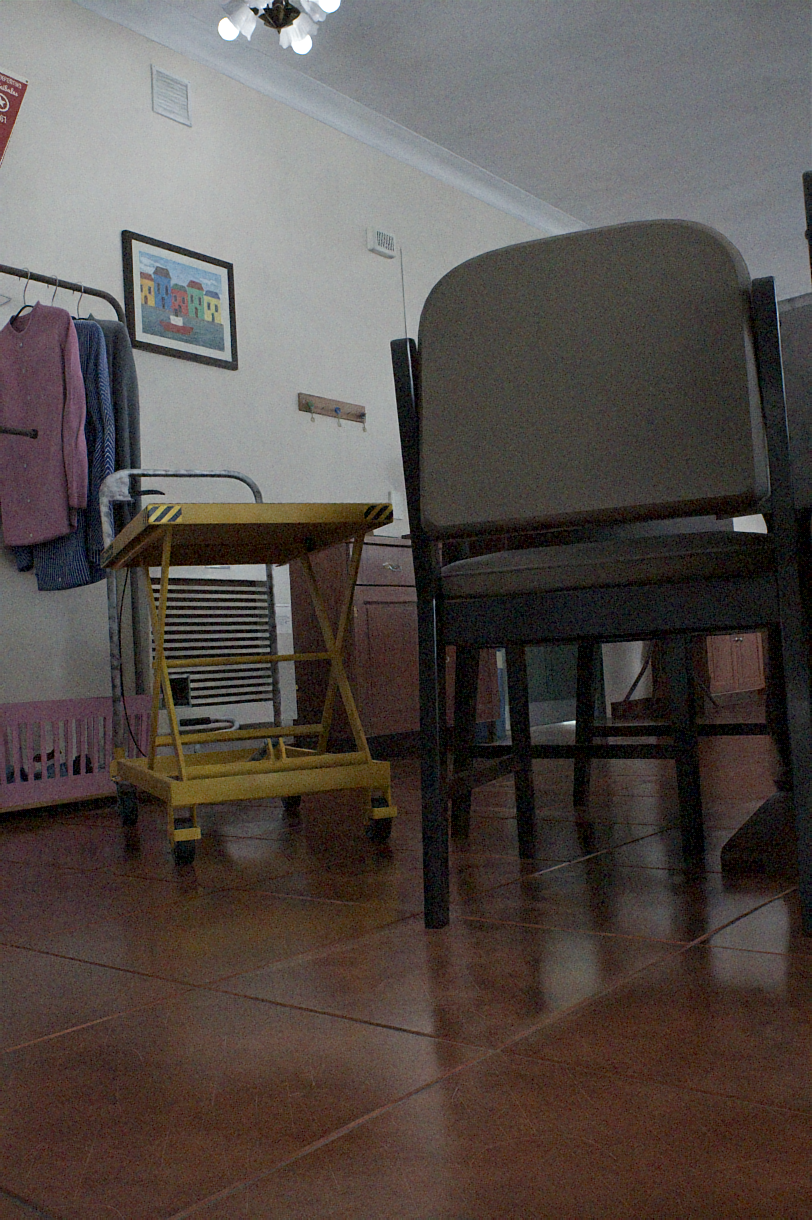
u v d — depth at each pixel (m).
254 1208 0.663
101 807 2.934
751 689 6.513
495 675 4.476
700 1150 0.703
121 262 3.596
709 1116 0.754
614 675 5.911
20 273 2.987
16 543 3.011
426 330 1.400
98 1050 0.971
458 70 4.246
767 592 1.287
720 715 5.333
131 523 2.086
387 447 4.582
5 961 1.312
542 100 4.515
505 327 1.361
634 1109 0.774
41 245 3.364
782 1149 0.695
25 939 1.423
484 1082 0.844
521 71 4.279
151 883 1.773
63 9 3.489
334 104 4.410
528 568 1.385
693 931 1.261
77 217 3.475
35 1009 1.108
